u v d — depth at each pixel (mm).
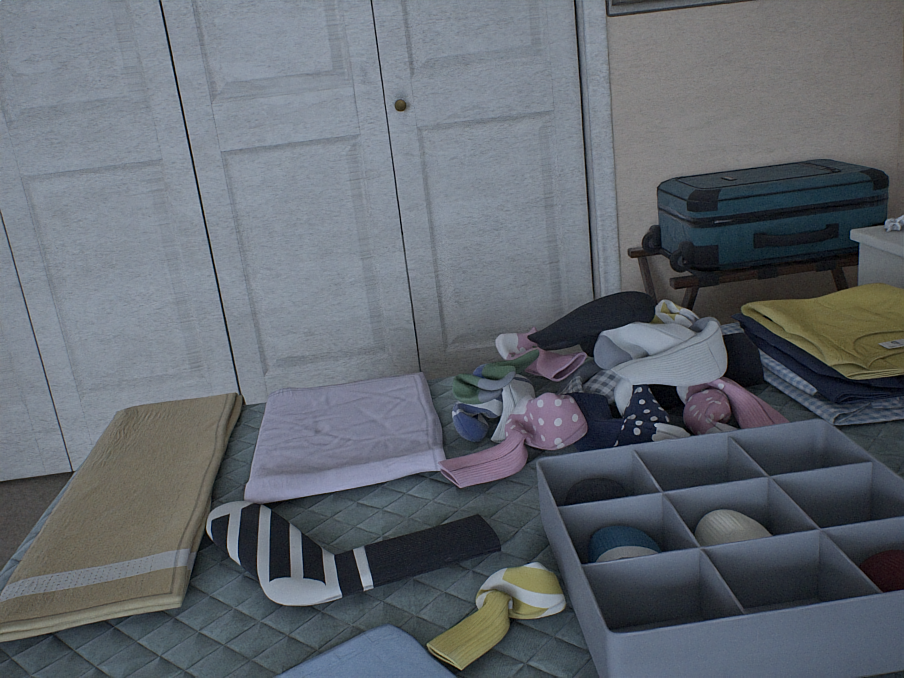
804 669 636
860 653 636
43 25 2217
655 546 767
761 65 2350
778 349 1255
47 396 2519
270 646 780
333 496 1044
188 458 1164
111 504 1056
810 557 724
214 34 2260
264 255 2446
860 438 1024
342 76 2322
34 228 2372
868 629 630
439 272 2511
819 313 1302
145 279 2439
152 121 2310
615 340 1134
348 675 711
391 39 2296
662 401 1144
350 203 2421
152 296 2455
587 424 1046
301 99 2324
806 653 632
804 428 910
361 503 1018
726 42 2324
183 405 1362
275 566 871
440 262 2502
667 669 626
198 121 2320
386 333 2550
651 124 2375
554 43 2333
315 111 2337
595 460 901
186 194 2376
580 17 2289
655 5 2276
